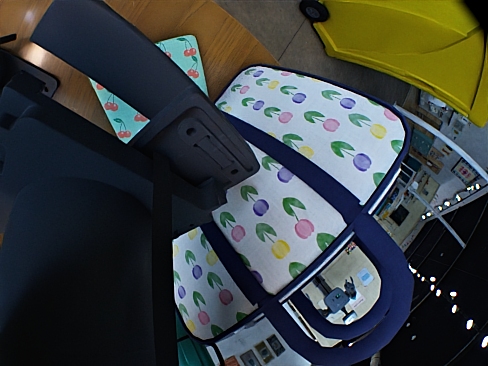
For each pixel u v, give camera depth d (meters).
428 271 4.154
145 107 0.059
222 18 0.182
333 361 0.092
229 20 0.187
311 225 0.134
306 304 0.178
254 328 5.009
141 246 0.056
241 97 0.222
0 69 0.101
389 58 0.581
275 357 4.314
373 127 0.110
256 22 0.771
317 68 1.124
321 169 0.135
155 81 0.052
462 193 3.169
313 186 0.137
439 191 5.144
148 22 0.159
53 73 0.151
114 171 0.050
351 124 0.124
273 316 0.136
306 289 3.270
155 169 0.057
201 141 0.068
